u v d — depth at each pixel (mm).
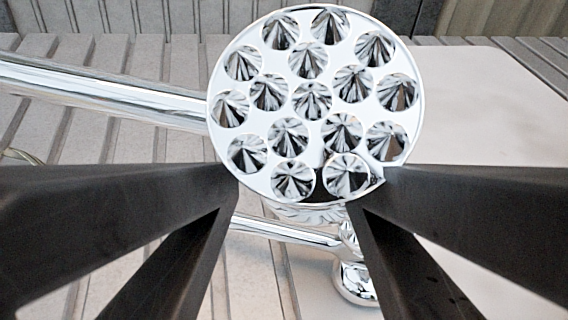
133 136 340
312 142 75
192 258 75
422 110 73
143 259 252
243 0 692
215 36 496
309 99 73
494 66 491
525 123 400
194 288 73
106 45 456
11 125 344
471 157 351
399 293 68
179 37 486
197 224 83
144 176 51
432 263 74
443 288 69
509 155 358
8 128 339
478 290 251
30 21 661
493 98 432
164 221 58
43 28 668
